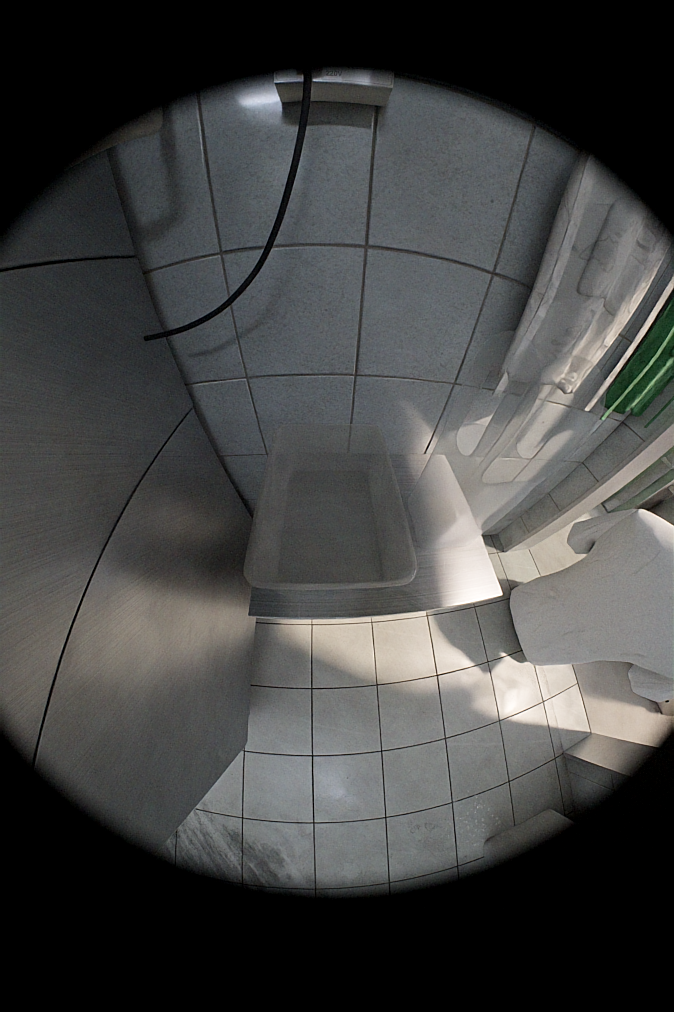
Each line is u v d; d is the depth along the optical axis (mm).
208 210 149
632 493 884
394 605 298
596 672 510
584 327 195
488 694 559
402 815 311
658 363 200
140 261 175
